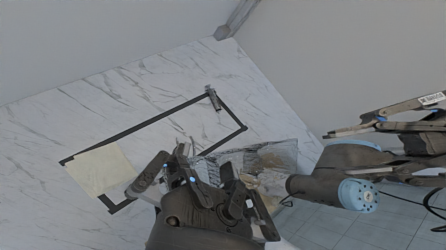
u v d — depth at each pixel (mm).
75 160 359
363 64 365
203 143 452
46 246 325
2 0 186
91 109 385
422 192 1092
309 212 1407
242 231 104
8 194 320
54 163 349
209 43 508
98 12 257
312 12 365
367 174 168
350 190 276
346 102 438
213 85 489
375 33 323
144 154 403
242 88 518
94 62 359
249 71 536
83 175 357
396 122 155
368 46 341
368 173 168
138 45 381
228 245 66
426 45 292
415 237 898
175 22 372
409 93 346
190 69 475
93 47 318
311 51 415
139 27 330
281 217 1515
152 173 108
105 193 367
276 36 447
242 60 535
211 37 513
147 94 428
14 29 219
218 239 68
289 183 383
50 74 326
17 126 340
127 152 393
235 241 68
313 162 555
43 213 331
